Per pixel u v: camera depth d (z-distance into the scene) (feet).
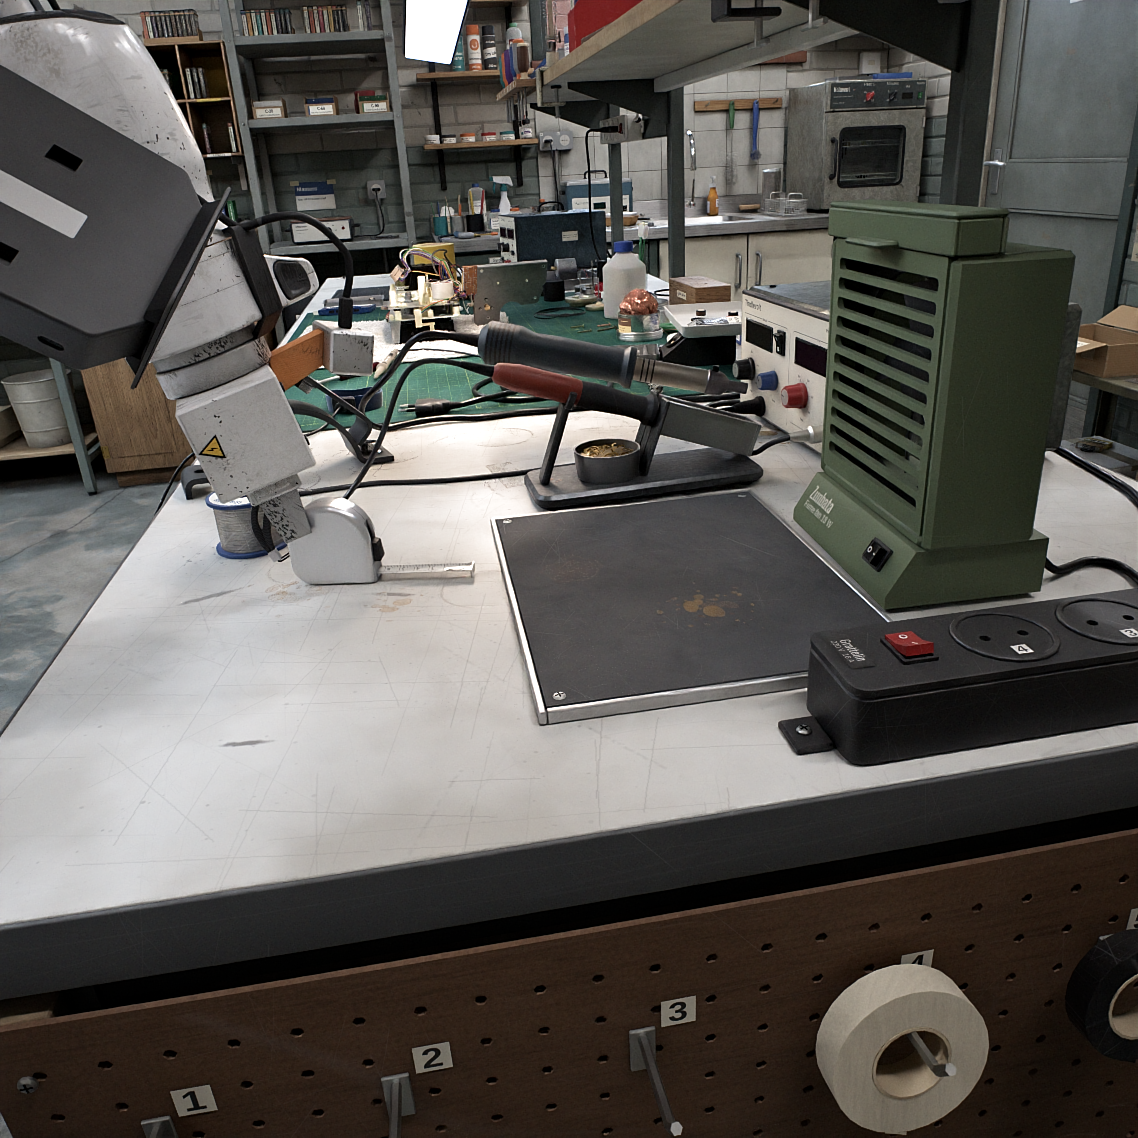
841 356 1.983
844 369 1.912
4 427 12.008
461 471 2.648
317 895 1.149
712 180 13.050
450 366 4.015
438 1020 1.252
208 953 1.155
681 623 1.663
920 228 1.524
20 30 1.417
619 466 2.318
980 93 2.835
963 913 1.353
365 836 1.211
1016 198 11.114
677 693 1.450
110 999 1.238
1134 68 9.106
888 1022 1.277
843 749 1.300
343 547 1.917
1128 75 9.194
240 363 1.703
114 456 11.583
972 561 1.684
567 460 2.692
